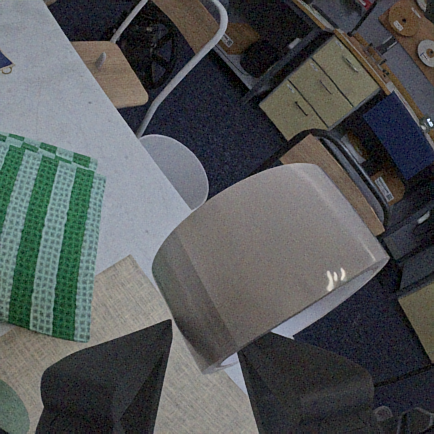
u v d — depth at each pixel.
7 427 0.143
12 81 0.370
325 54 1.896
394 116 1.793
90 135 0.422
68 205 0.344
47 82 0.413
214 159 1.851
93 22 1.821
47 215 0.321
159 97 1.025
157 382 0.102
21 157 0.328
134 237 0.391
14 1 0.432
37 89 0.395
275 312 0.096
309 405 0.060
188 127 1.854
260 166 0.928
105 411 0.056
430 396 2.144
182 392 0.318
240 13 2.676
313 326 1.664
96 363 0.073
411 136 1.776
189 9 0.927
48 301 0.276
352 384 0.063
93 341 0.292
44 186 0.334
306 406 0.060
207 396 0.332
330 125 2.075
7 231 0.280
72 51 0.475
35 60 0.414
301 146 0.865
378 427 0.052
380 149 2.526
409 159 1.836
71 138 0.399
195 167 1.215
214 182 1.756
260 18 2.606
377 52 1.997
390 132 1.847
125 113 1.605
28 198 0.314
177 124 1.809
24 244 0.288
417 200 2.487
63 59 0.454
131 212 0.406
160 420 0.283
